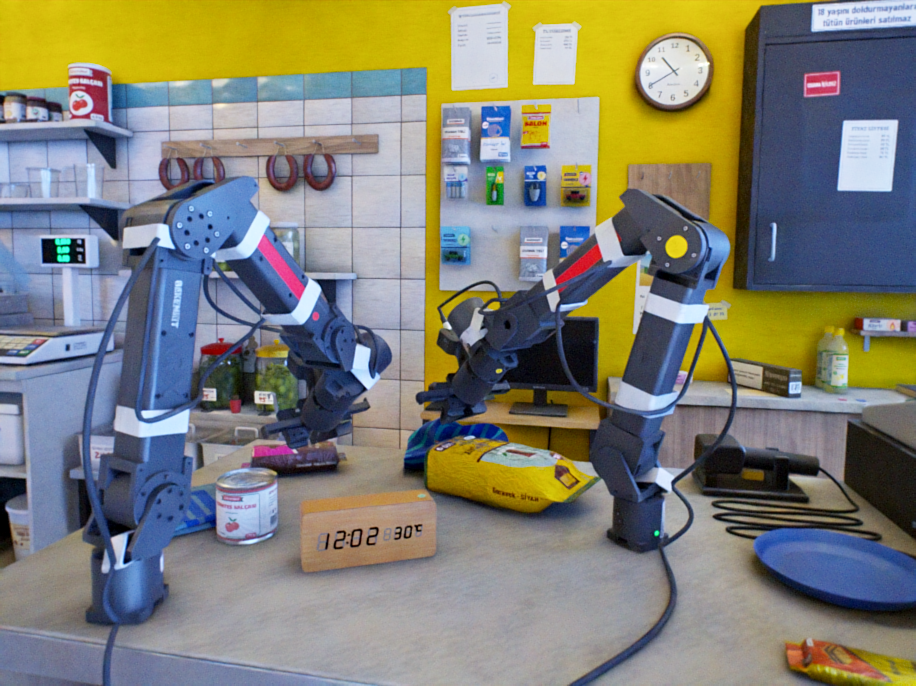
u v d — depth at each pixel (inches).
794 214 76.95
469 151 89.65
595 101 87.32
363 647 21.37
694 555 28.67
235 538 29.14
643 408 28.40
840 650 20.45
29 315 102.31
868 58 74.05
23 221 107.93
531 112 86.27
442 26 91.19
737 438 76.98
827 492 37.24
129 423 22.97
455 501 35.07
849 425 38.27
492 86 90.39
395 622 22.91
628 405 28.89
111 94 99.83
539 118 86.01
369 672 20.04
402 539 27.70
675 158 86.26
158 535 22.85
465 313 35.40
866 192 75.19
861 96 74.51
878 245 75.38
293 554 28.30
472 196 91.78
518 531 31.10
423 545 28.02
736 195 85.08
